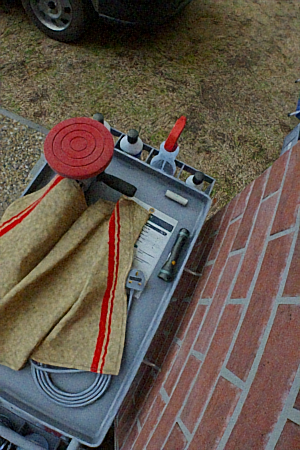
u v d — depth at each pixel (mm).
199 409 318
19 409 440
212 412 283
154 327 535
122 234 599
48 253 544
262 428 193
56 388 486
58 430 440
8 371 489
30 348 479
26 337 494
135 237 609
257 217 475
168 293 576
